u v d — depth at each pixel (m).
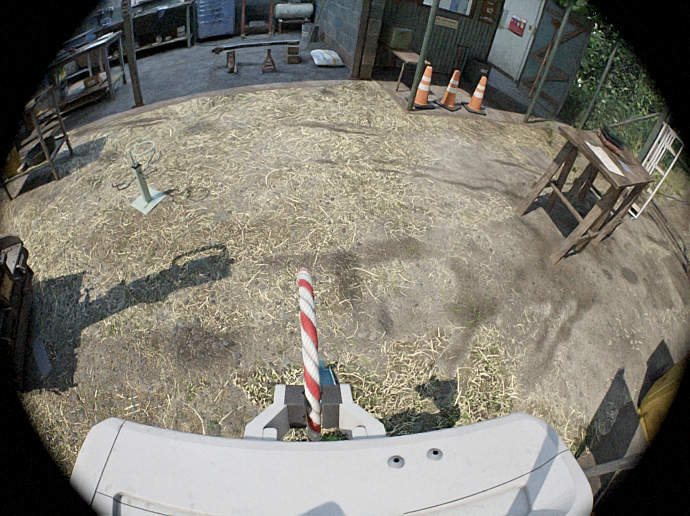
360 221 1.948
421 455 0.100
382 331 1.529
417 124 2.837
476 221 2.100
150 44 3.873
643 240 2.470
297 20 4.828
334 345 1.456
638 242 2.414
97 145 2.222
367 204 2.048
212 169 2.099
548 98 4.043
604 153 1.553
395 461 0.096
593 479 1.022
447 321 1.602
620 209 1.916
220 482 0.082
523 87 4.417
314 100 2.895
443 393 1.362
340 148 2.402
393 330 1.539
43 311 1.232
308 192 2.050
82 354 1.172
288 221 1.879
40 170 1.966
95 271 1.475
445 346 1.513
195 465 0.086
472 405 1.332
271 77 3.203
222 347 1.368
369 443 0.107
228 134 2.389
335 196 2.056
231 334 1.416
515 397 1.364
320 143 2.415
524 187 2.488
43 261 1.425
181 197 1.903
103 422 0.092
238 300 1.528
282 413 0.134
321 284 1.648
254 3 4.257
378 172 2.270
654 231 2.686
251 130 2.449
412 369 1.424
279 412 0.132
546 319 1.675
